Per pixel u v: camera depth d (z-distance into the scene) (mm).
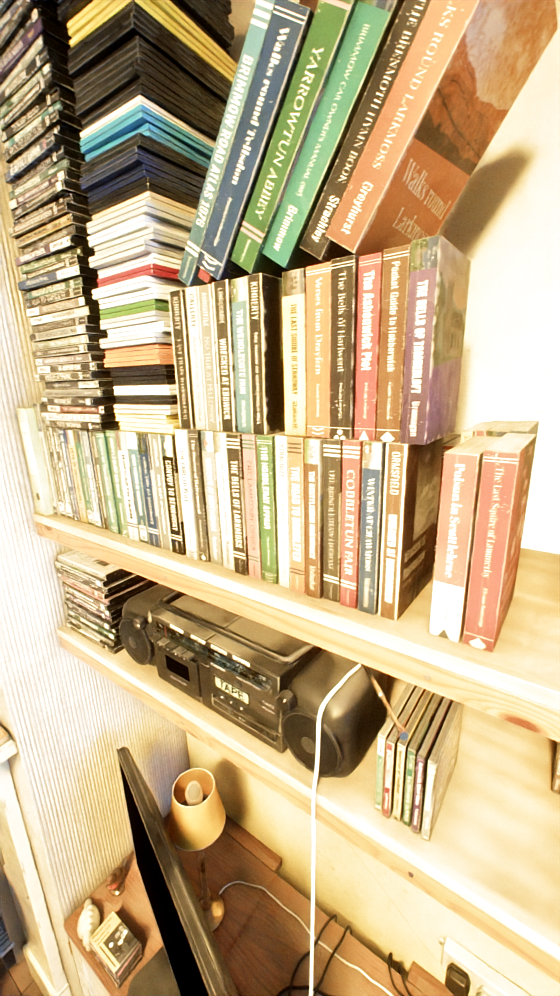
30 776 997
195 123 576
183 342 561
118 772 1212
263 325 480
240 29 723
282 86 399
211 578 601
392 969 1020
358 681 595
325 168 400
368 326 413
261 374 497
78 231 646
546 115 522
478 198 584
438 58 326
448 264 380
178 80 551
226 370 528
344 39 364
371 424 436
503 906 452
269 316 486
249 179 443
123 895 1183
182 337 560
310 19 375
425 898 964
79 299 675
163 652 776
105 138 553
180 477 621
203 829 978
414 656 435
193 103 570
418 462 448
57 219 656
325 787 589
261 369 496
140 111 510
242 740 670
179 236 585
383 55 347
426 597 519
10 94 653
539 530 640
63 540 857
